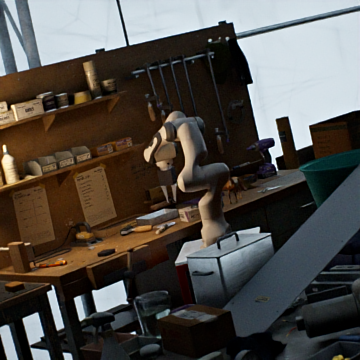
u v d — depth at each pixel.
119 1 6.184
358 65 8.044
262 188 6.149
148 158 5.713
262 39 7.384
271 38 7.442
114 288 6.447
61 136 5.792
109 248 5.386
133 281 5.969
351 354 2.783
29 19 5.760
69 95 5.839
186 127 5.263
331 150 4.430
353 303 2.933
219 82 6.542
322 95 7.754
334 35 7.880
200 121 5.382
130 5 6.643
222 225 5.172
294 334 3.146
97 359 3.316
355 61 8.021
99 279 5.036
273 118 7.409
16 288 4.939
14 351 5.965
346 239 3.354
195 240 5.481
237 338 3.140
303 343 3.039
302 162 7.021
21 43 5.845
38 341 5.544
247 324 3.286
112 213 5.988
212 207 5.169
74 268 5.073
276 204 5.967
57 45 6.270
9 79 5.593
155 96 6.058
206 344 3.150
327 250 3.371
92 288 5.049
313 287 3.518
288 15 7.567
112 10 6.548
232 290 3.562
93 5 6.452
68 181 5.807
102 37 6.492
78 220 5.836
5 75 5.578
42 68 5.732
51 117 5.650
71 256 5.408
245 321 3.310
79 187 5.852
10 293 4.930
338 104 7.864
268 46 7.420
